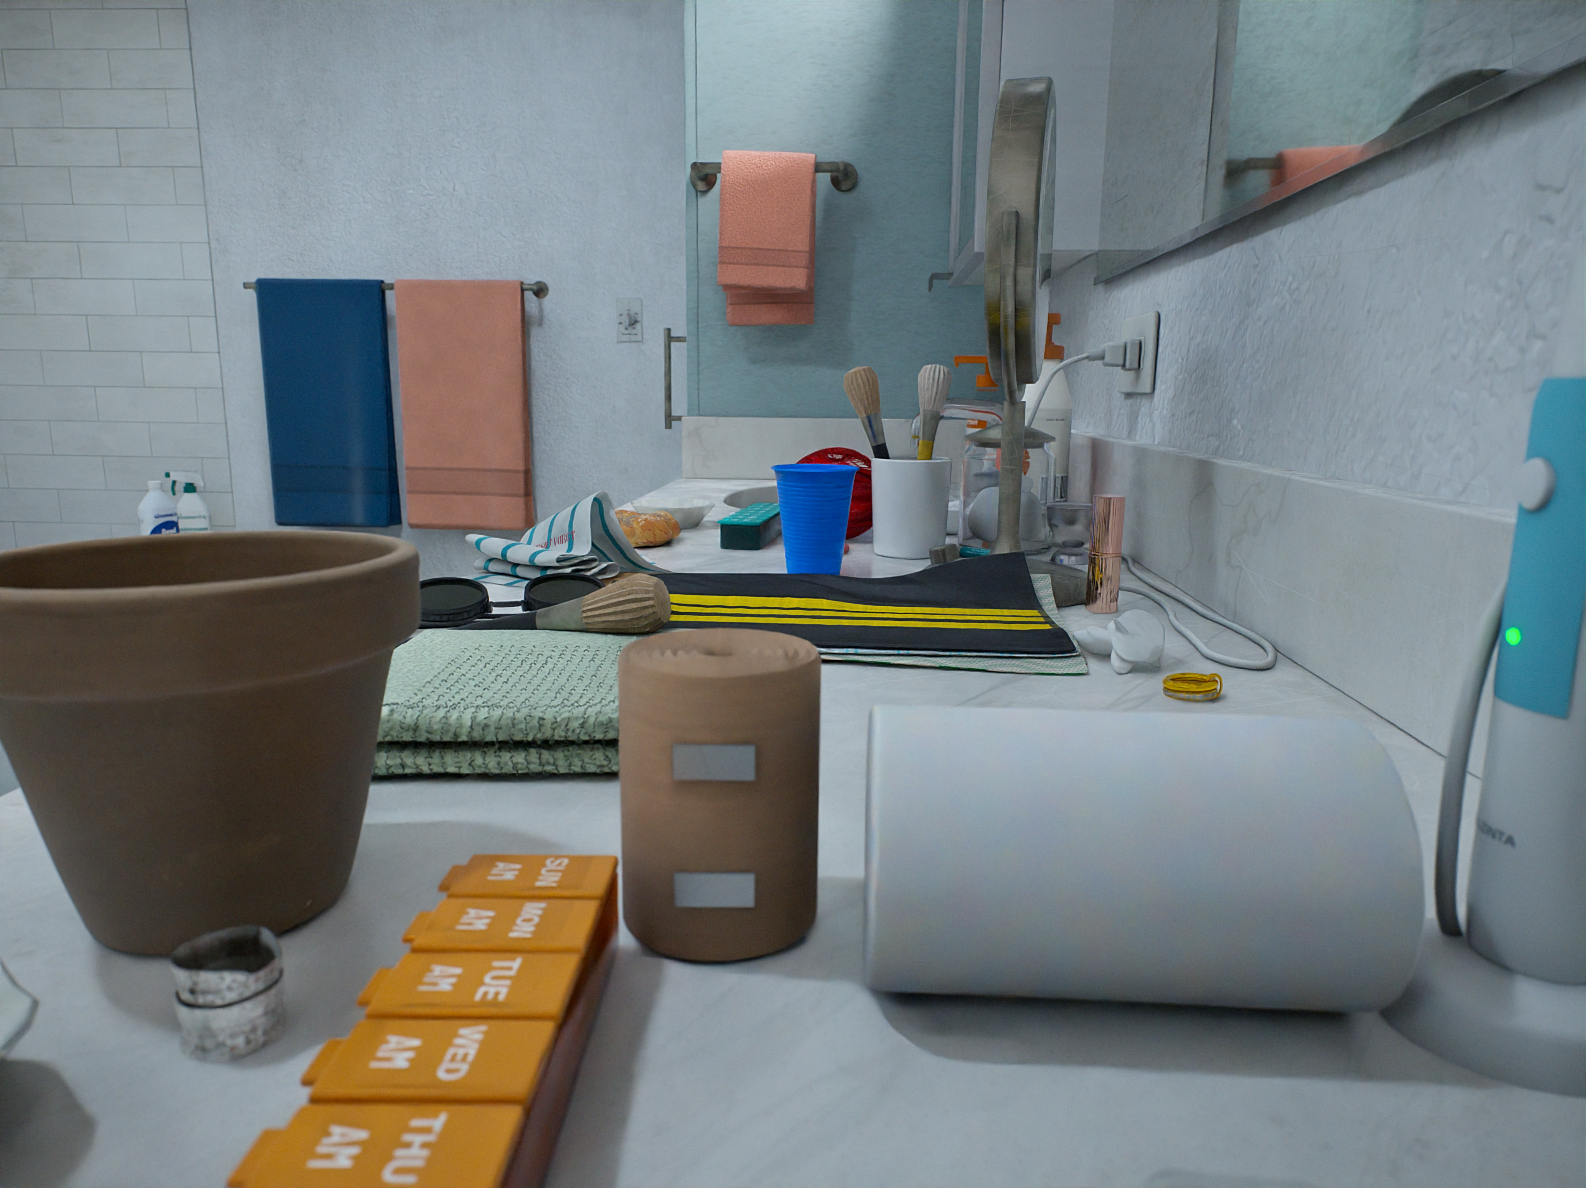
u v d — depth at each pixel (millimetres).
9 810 361
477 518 2960
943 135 1613
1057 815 228
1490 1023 226
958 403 1395
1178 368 871
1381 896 221
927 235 1641
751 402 1709
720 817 259
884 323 1671
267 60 2863
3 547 3173
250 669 241
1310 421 611
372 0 2814
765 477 1707
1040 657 565
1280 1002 235
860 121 1618
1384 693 475
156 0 2848
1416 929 221
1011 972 232
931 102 1605
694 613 643
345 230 2932
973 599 692
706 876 261
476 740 390
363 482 2947
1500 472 428
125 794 247
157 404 3056
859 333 1677
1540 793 227
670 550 952
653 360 2935
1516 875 232
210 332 3005
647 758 262
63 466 3112
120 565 313
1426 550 443
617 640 515
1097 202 1159
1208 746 238
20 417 3094
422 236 2919
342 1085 181
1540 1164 203
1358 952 223
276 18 2841
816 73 1610
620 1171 197
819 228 1651
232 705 246
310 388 2933
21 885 308
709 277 1678
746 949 267
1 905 296
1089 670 555
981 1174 198
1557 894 228
